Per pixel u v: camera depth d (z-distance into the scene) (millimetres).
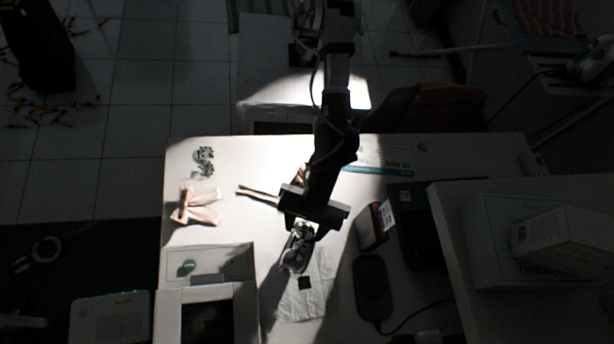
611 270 257
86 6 1985
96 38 1901
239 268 681
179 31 2022
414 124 1207
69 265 914
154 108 1776
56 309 865
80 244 941
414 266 823
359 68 1088
